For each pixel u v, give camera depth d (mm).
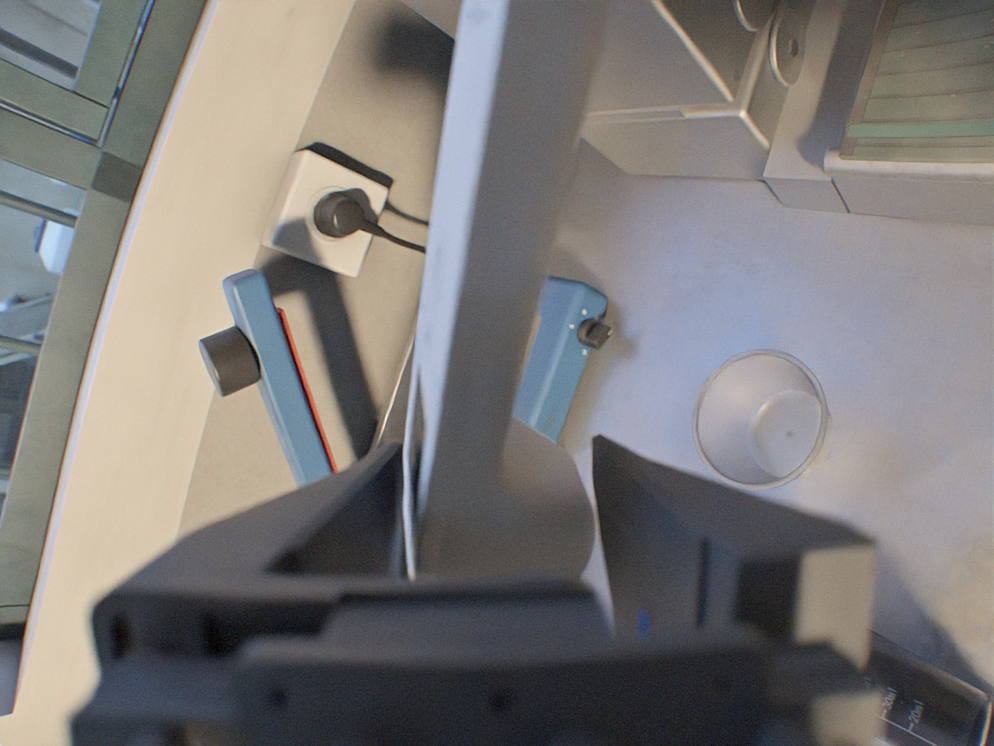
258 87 426
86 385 437
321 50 448
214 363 326
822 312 378
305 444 384
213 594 58
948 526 296
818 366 373
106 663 58
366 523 105
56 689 440
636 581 103
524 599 60
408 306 578
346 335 542
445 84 531
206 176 421
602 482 128
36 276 5345
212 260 443
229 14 395
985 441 292
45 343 453
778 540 68
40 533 485
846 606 66
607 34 312
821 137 350
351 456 582
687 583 78
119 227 468
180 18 449
